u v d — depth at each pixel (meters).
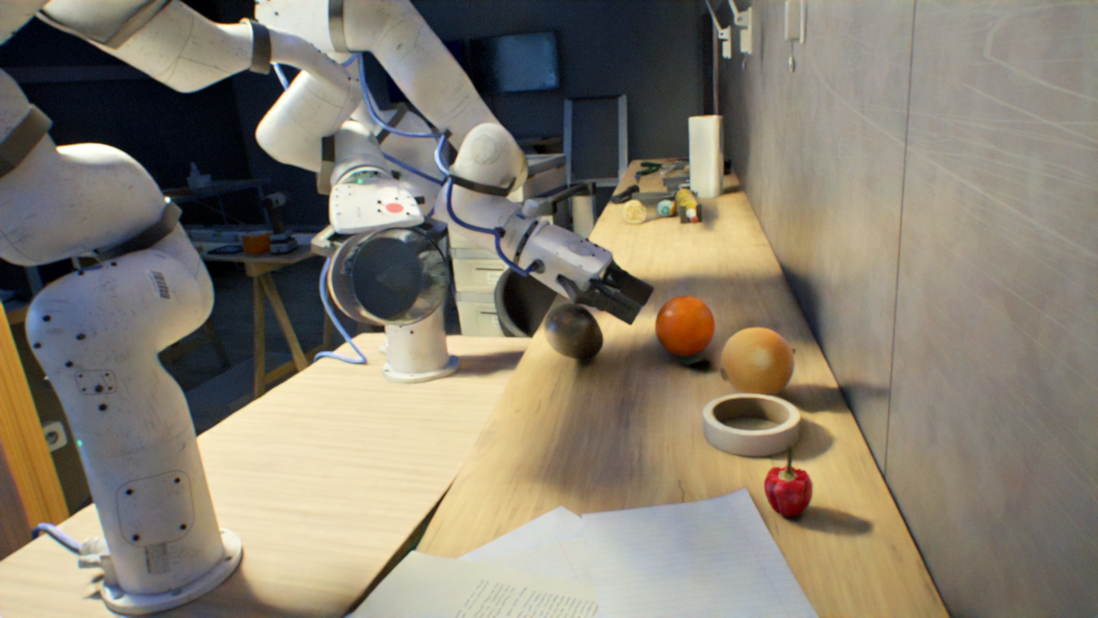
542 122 5.523
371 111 1.076
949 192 0.484
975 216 0.441
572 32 5.224
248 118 6.591
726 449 0.726
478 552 0.604
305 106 0.885
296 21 0.980
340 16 0.940
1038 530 0.371
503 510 0.661
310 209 6.641
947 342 0.495
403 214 0.839
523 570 0.576
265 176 6.724
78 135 5.327
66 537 0.800
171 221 0.715
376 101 6.023
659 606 0.525
